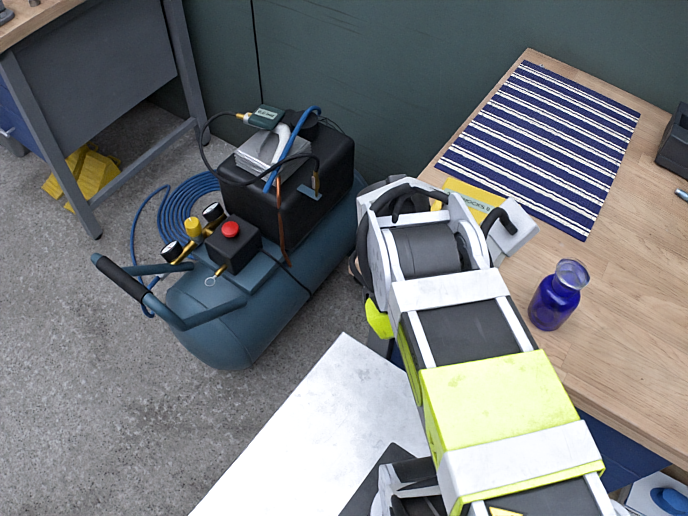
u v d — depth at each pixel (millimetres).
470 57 1199
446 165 862
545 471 214
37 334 1625
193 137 2167
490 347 277
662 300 722
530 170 862
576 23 980
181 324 1016
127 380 1549
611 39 957
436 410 243
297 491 588
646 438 618
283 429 631
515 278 740
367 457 613
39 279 1749
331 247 1468
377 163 1683
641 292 729
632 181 860
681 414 620
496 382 254
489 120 932
